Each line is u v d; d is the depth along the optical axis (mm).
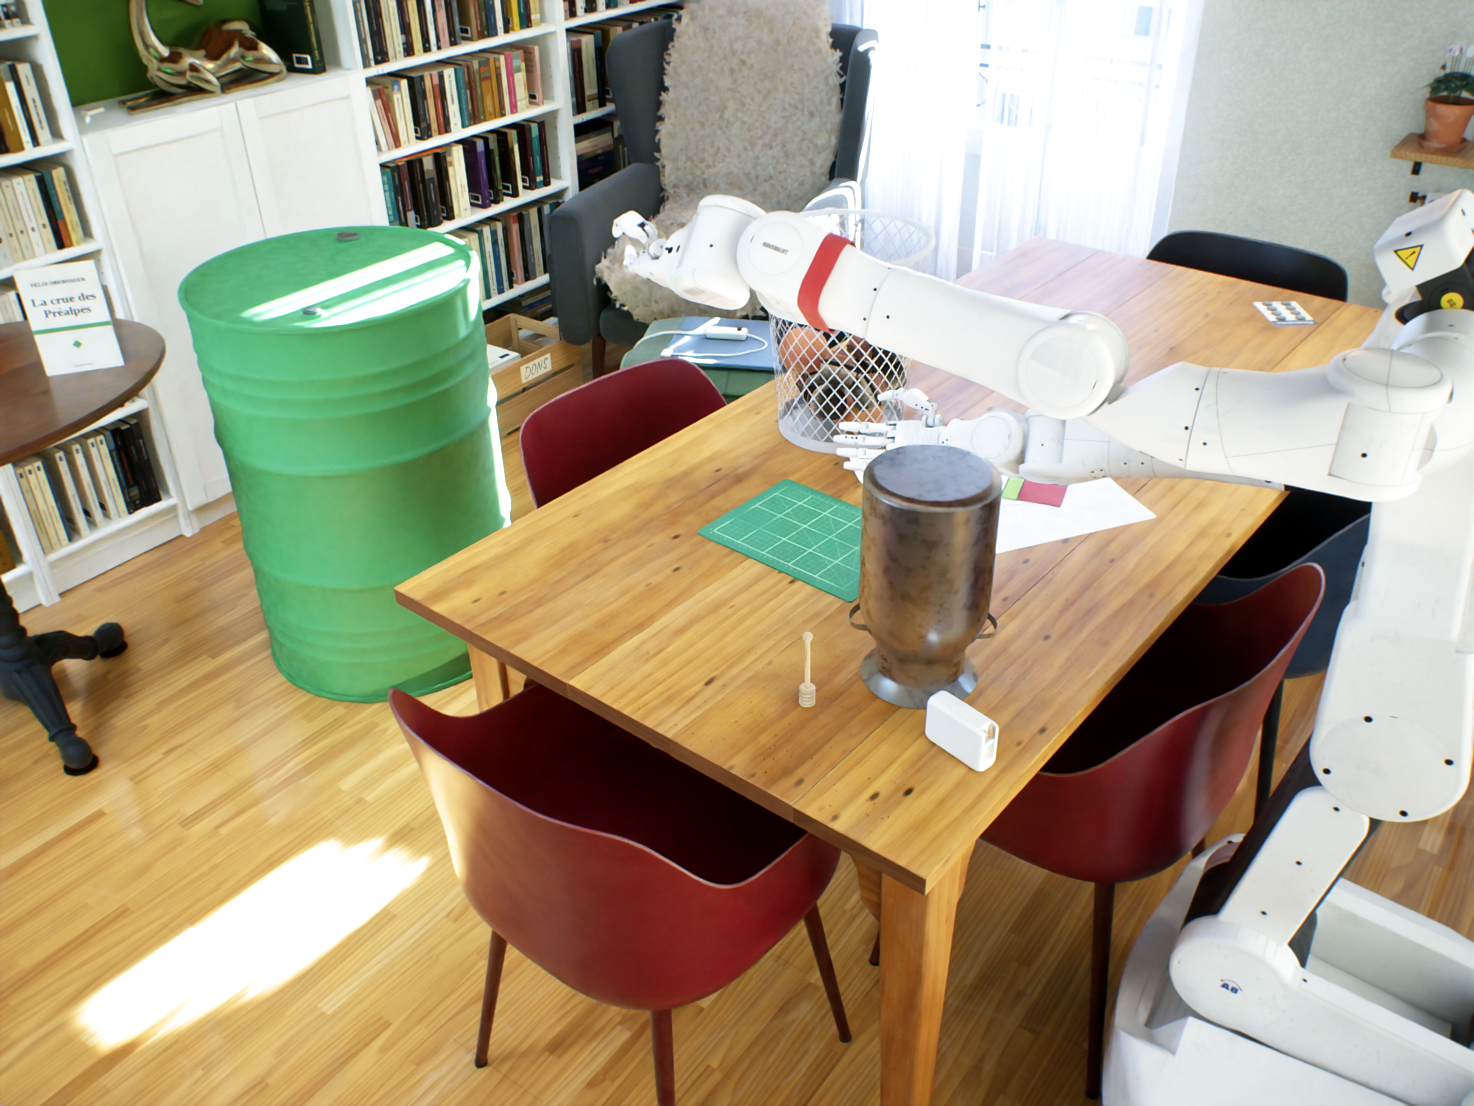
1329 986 1596
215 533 3494
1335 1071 1622
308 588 2719
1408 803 1395
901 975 1635
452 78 3789
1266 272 2977
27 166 2954
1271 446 1095
